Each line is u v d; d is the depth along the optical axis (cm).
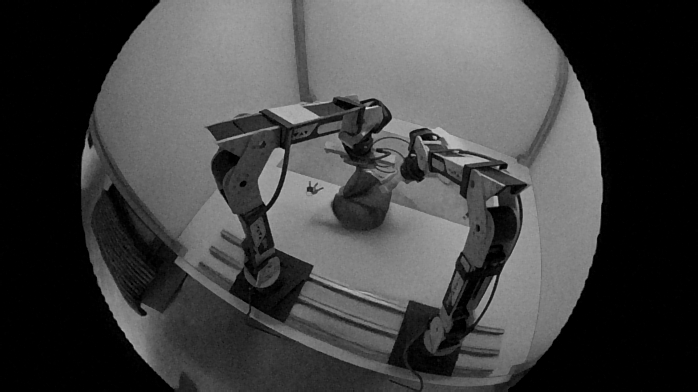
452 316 40.8
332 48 100.4
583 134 45.2
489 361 44.8
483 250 28.9
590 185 39.8
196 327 108.2
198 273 63.9
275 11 77.9
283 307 56.7
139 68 37.5
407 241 72.6
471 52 76.1
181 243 70.0
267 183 87.9
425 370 44.9
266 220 40.8
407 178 63.9
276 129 31.3
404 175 63.7
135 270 81.5
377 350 50.0
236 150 28.4
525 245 69.0
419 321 52.7
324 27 93.1
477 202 30.0
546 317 44.3
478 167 31.4
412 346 48.5
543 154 81.5
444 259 68.1
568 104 56.3
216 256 68.0
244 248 49.8
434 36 78.4
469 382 41.8
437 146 49.7
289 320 55.1
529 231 72.6
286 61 101.0
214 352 99.8
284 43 93.7
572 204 51.7
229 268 65.7
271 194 84.6
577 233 44.2
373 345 52.5
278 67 97.4
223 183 30.2
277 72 98.2
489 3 54.9
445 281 63.4
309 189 85.5
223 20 57.5
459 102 95.4
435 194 84.6
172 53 46.4
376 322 54.9
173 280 115.1
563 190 60.0
